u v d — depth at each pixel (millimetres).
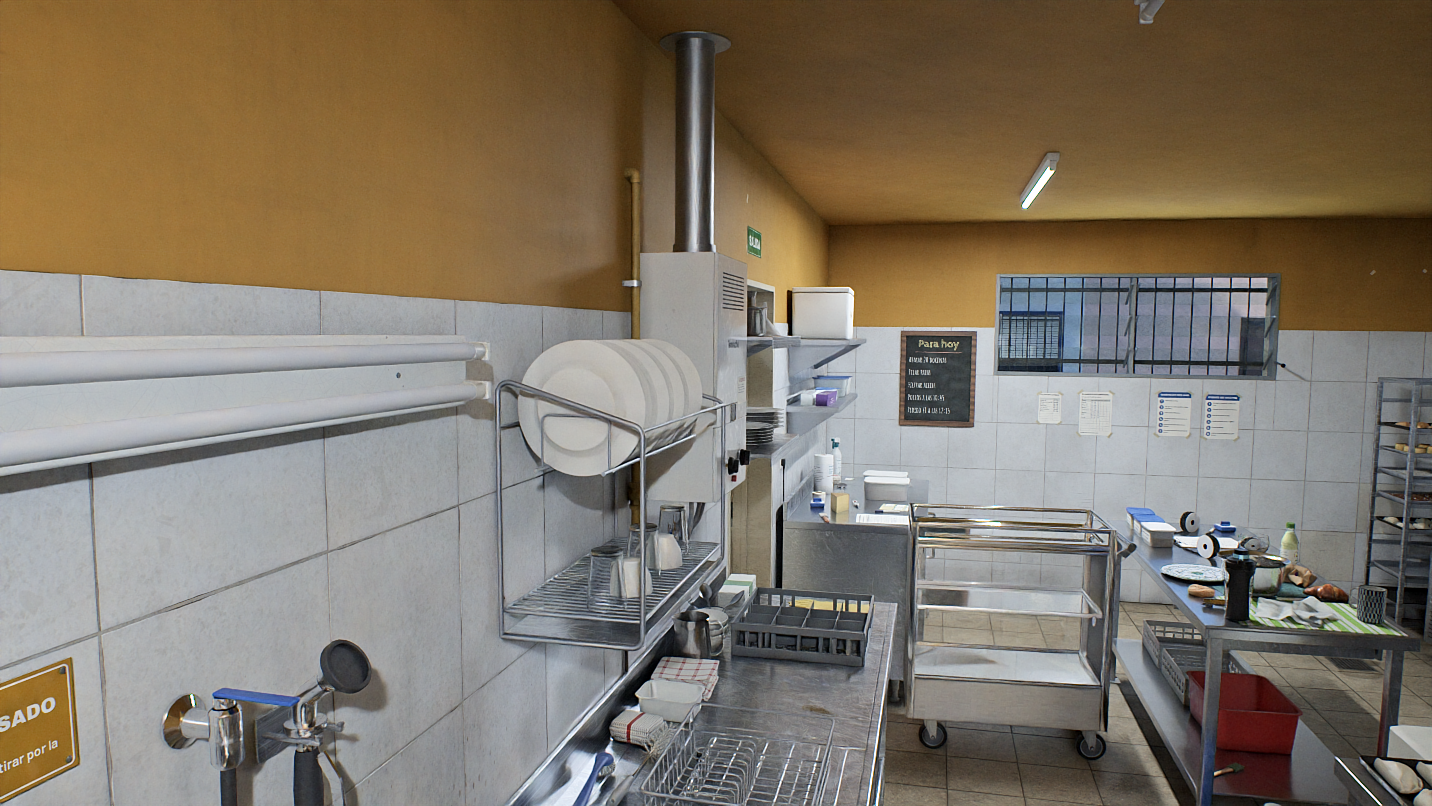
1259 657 5101
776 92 2883
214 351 860
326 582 1138
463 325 1459
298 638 1088
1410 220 5601
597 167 2031
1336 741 4020
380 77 1228
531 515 1729
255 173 1005
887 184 4650
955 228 6250
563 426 1576
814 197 5122
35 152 751
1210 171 4151
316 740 1002
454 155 1426
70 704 786
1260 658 5085
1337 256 5715
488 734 1577
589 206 1991
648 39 2359
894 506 4869
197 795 935
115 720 836
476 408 1508
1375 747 3955
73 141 785
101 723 821
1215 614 3128
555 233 1816
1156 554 3994
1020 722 3841
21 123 738
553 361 1587
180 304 901
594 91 1999
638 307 2232
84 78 793
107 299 818
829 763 1952
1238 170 4112
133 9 840
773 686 2458
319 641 1127
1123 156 3839
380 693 1257
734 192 3414
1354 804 1959
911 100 2964
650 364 1702
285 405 959
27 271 743
